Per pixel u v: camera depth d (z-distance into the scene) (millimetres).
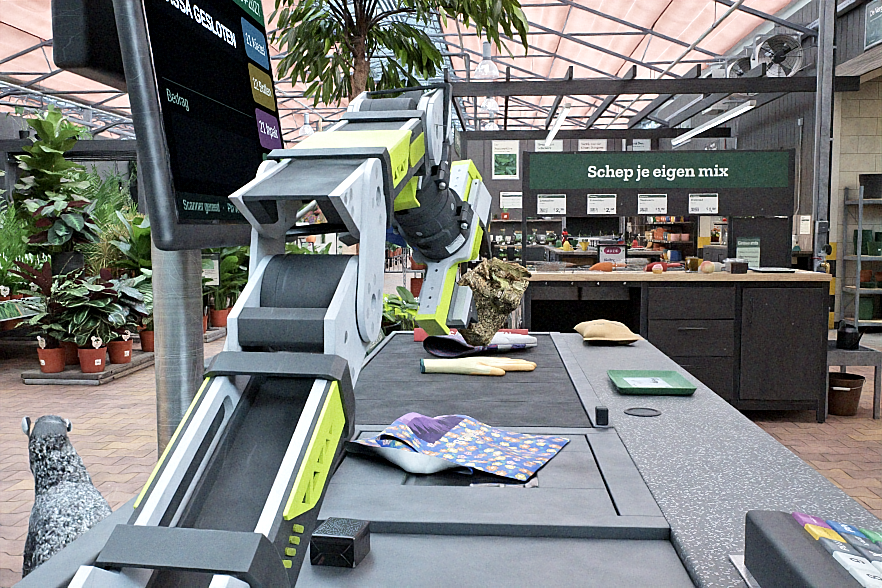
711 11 11546
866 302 9085
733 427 1224
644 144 18813
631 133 12675
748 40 12060
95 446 4456
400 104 657
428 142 651
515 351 1982
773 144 10907
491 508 877
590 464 1039
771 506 878
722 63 12455
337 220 445
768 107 11116
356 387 1540
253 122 766
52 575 680
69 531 1976
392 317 4513
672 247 17010
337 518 796
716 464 1033
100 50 627
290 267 460
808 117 9672
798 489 934
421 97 724
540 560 767
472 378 1629
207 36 667
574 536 825
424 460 993
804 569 592
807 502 890
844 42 8668
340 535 752
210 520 375
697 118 15110
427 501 900
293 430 420
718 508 872
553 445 1113
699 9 11686
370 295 465
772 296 4864
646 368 1738
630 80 8446
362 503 894
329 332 416
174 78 583
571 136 12745
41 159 9190
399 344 2107
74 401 5620
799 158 9961
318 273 454
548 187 5538
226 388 413
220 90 682
